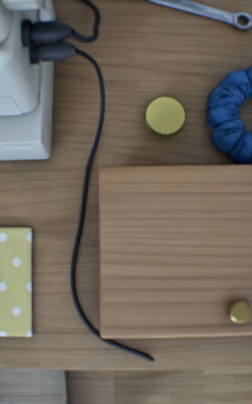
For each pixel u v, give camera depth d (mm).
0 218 538
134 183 428
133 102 555
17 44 373
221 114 521
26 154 516
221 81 551
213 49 564
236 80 524
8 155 518
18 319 516
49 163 546
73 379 800
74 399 796
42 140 481
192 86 557
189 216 424
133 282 417
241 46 564
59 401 793
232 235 421
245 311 397
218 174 429
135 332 411
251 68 530
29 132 474
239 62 561
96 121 552
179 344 518
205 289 415
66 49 421
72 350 517
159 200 426
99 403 795
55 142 549
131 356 516
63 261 531
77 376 801
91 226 536
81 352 517
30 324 515
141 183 428
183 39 566
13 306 518
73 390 798
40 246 533
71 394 797
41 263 531
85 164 545
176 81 558
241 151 520
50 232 535
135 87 558
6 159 535
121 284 416
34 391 795
